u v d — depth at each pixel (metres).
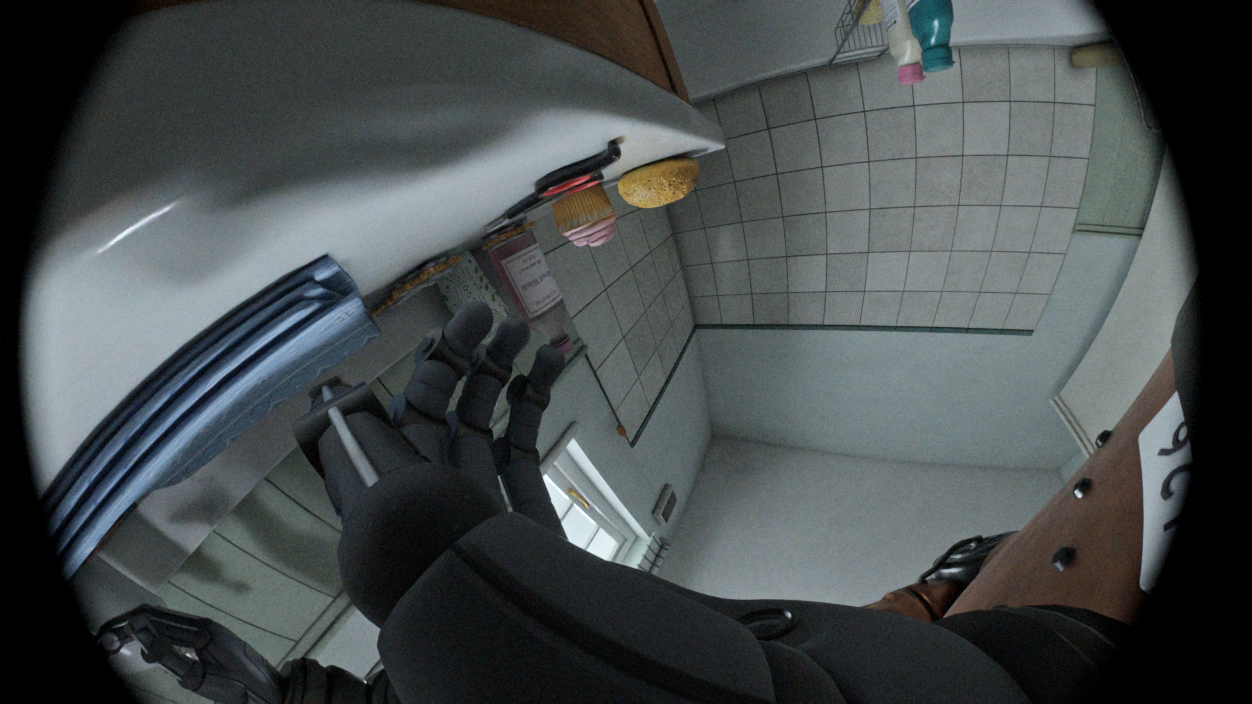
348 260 0.057
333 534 0.199
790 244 0.791
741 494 1.279
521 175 0.078
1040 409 0.368
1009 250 0.322
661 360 0.940
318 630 0.141
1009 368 0.441
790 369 1.094
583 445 0.626
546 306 0.361
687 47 0.495
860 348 0.839
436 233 0.100
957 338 0.559
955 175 0.350
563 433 0.570
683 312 1.107
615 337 0.704
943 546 0.546
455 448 0.059
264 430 0.144
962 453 0.698
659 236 0.908
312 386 0.189
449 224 0.097
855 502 0.939
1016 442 0.479
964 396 0.612
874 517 0.833
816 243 0.735
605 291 0.663
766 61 0.441
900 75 0.178
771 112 0.565
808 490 1.119
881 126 0.415
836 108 0.458
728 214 0.852
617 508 0.865
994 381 0.500
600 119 0.054
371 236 0.053
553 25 0.058
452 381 0.061
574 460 0.718
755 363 1.188
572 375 0.591
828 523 0.935
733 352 1.224
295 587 0.142
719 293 1.072
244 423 0.090
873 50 0.285
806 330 0.947
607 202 0.225
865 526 0.827
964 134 0.277
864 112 0.421
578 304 0.585
